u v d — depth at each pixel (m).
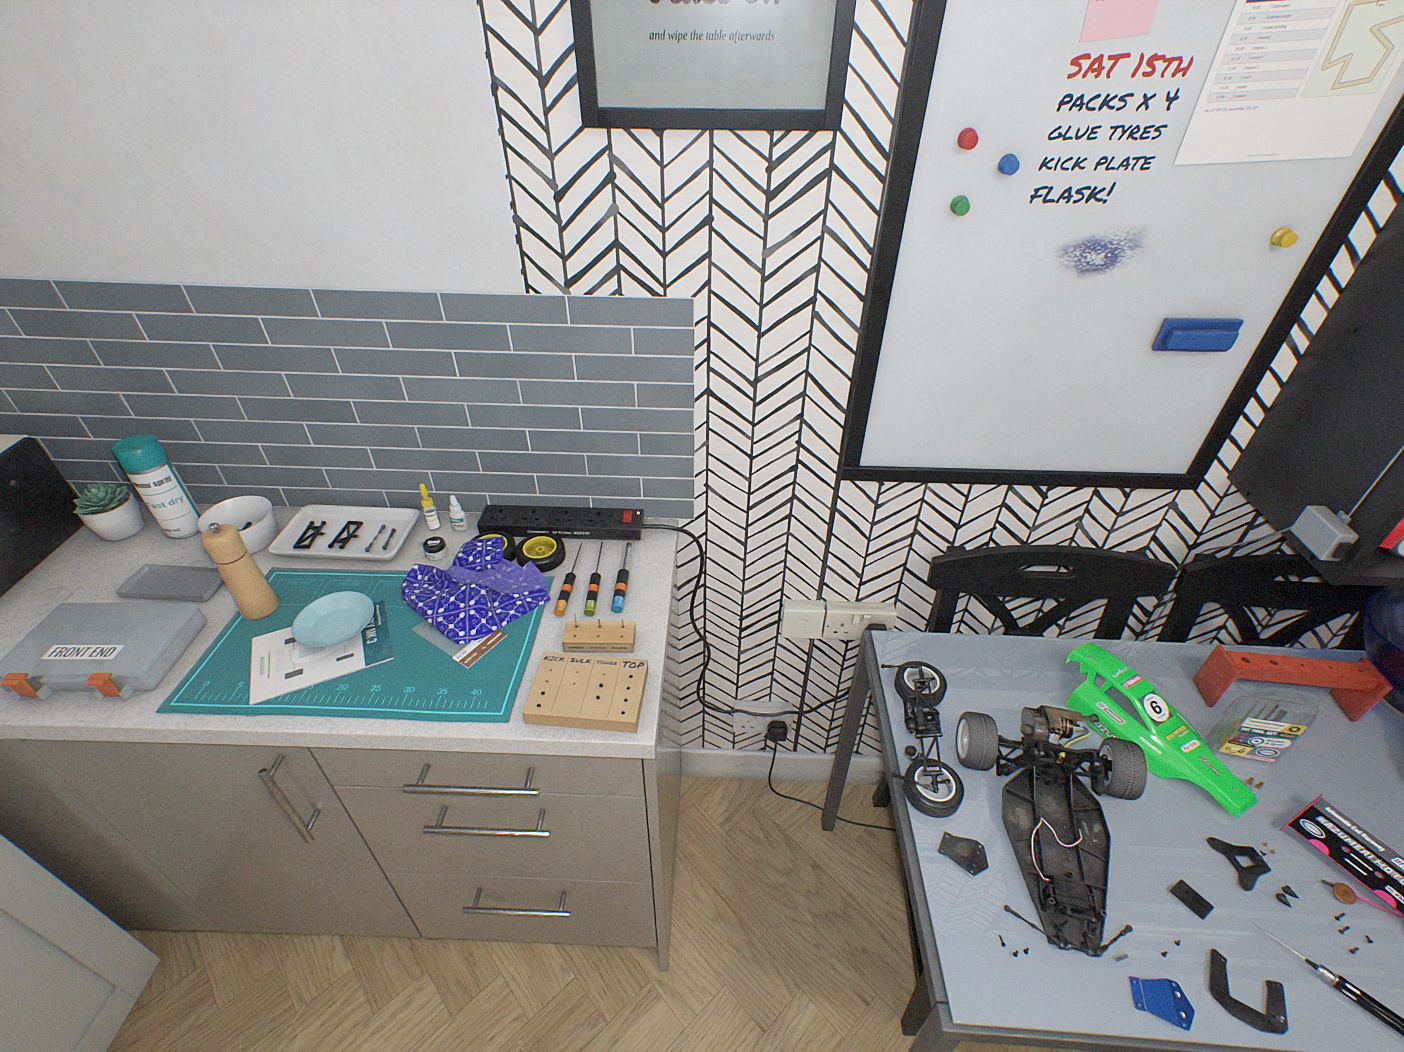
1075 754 1.003
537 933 1.430
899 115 0.892
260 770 1.004
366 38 0.874
